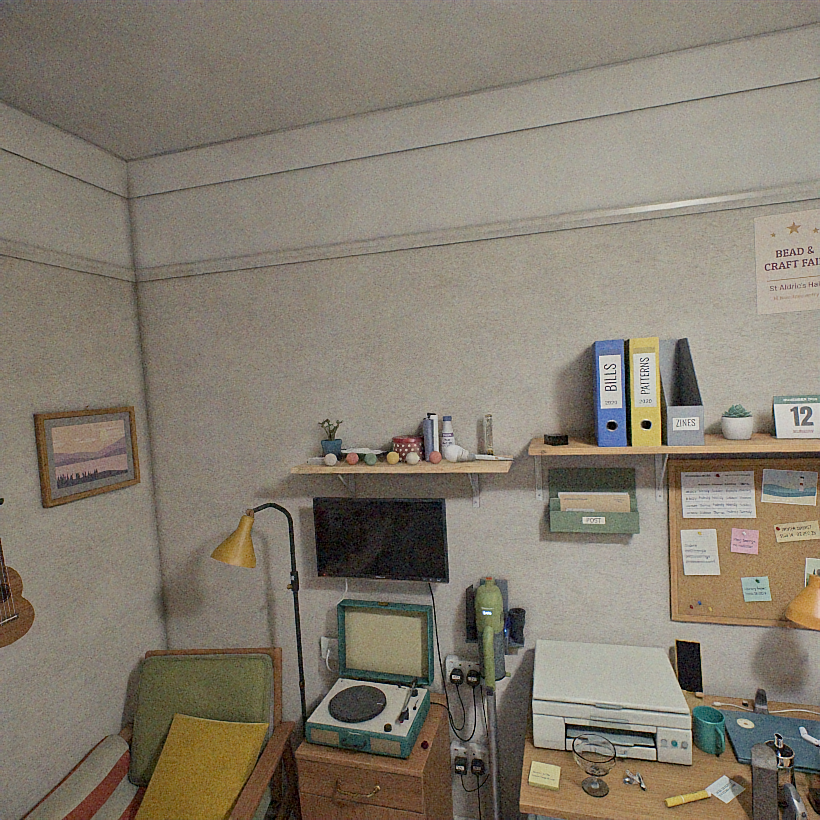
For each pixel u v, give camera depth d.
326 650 2.121
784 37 1.501
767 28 1.477
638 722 1.457
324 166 1.984
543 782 1.396
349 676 2.120
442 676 1.944
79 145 1.910
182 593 2.305
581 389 1.802
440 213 1.883
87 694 1.953
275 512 2.152
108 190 2.116
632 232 1.723
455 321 1.898
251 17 1.320
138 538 2.212
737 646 1.735
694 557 1.734
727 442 1.509
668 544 1.767
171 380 2.236
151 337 2.246
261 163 2.027
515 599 1.918
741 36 1.507
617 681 1.569
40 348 1.824
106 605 2.047
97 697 1.993
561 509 1.799
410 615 1.984
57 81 1.543
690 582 1.746
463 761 1.952
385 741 1.664
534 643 1.912
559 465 1.841
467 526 1.945
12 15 1.268
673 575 1.755
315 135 1.917
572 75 1.642
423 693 1.869
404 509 1.896
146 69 1.509
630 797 1.345
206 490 2.232
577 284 1.780
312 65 1.533
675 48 1.548
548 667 1.663
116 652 2.084
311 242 2.021
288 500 2.132
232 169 2.062
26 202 1.794
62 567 1.874
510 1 1.314
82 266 1.980
